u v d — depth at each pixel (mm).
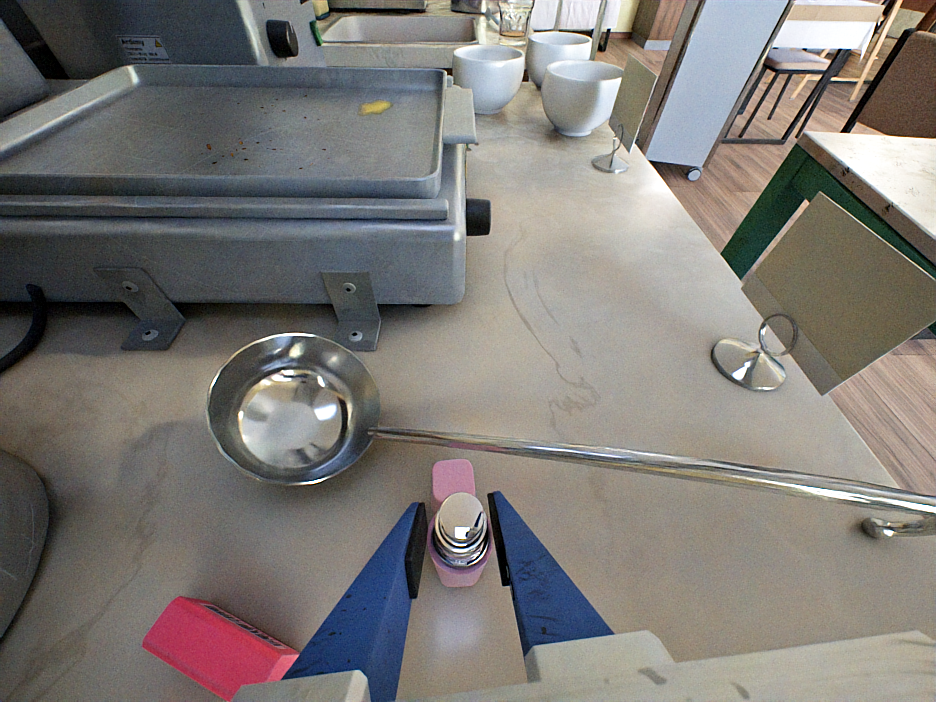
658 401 204
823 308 174
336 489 170
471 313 247
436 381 210
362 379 187
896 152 448
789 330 192
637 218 328
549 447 152
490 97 463
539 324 241
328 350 185
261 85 330
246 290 219
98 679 127
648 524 162
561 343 230
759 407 202
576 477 175
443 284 216
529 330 237
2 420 191
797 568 152
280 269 206
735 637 137
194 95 313
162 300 221
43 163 227
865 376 1310
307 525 160
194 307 247
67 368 213
